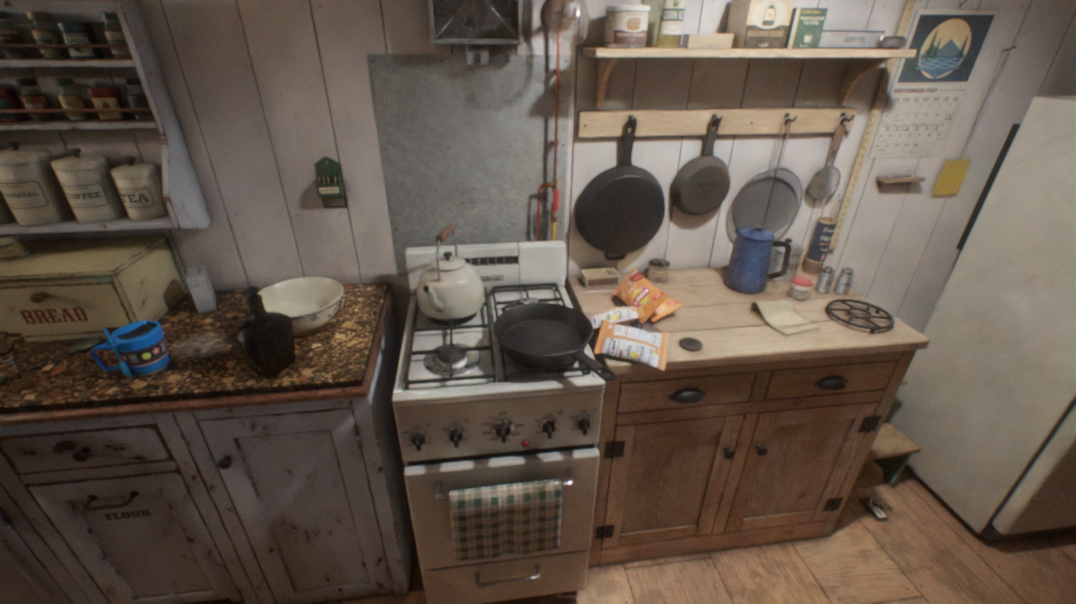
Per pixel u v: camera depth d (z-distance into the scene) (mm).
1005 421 1683
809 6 1419
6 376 1178
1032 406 1598
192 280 1412
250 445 1259
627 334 1285
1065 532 1856
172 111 1316
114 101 1252
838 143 1601
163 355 1208
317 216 1518
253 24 1259
